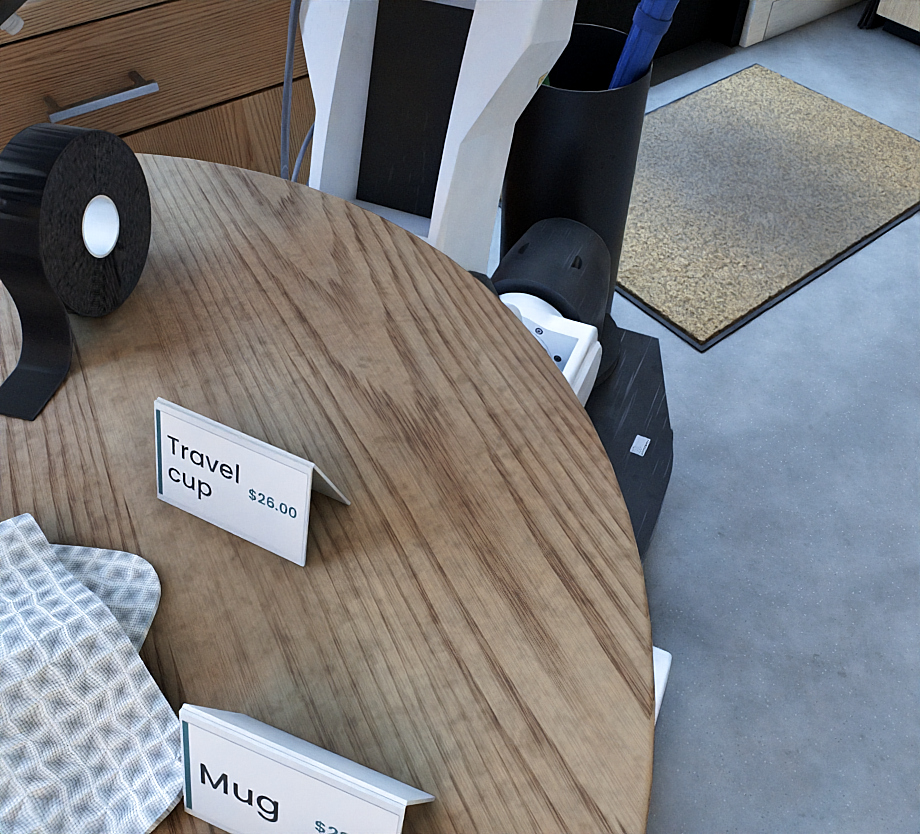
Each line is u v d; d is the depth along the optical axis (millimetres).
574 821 262
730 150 1885
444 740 278
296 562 320
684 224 1700
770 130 1944
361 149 611
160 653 296
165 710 275
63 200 359
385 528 332
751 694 1067
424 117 587
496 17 512
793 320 1530
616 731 281
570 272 1061
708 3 2150
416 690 289
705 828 962
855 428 1362
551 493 344
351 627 304
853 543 1217
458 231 578
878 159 1868
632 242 1657
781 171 1833
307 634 302
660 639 1114
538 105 1130
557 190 1210
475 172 575
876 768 1009
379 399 377
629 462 1092
